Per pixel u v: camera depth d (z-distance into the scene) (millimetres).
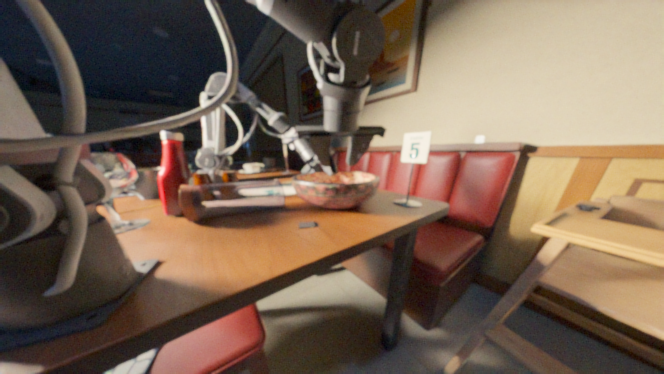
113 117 5413
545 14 598
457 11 770
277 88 2283
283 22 177
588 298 347
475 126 808
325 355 618
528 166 703
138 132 118
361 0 172
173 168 328
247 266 197
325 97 250
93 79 3795
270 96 2514
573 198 632
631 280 393
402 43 964
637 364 586
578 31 557
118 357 123
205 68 3326
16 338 119
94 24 2159
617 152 539
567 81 593
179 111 6202
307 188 335
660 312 316
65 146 106
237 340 334
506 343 426
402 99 1046
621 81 521
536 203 708
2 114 109
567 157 625
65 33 2319
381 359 605
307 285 939
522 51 654
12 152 96
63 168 112
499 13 677
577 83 579
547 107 637
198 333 343
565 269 431
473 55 761
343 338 673
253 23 2161
